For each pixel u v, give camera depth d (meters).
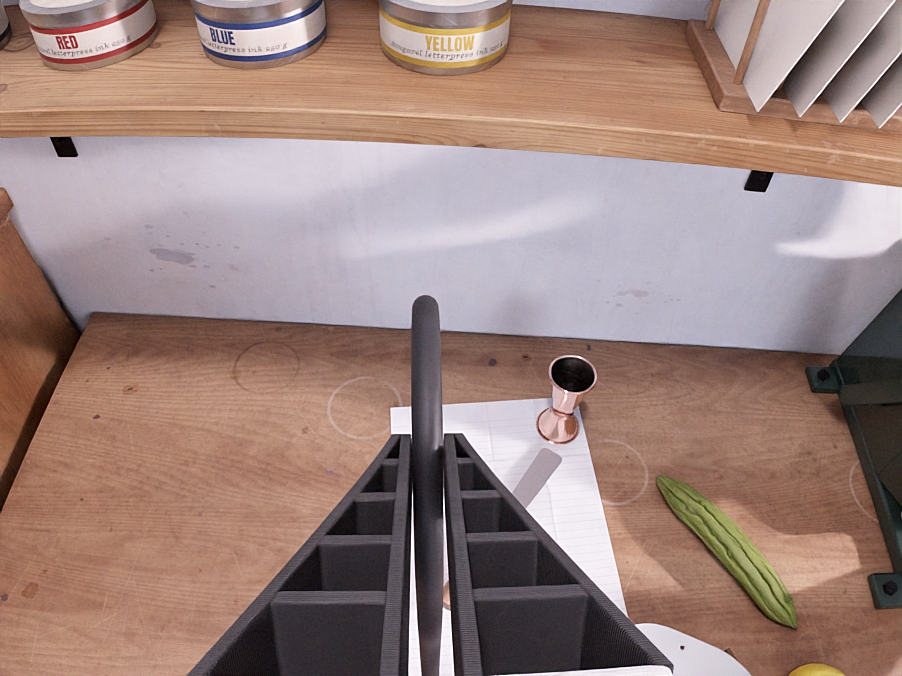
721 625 0.586
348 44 0.431
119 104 0.379
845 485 0.683
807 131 0.393
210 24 0.387
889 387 0.611
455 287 0.739
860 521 0.656
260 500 0.646
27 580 0.575
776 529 0.649
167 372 0.738
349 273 0.727
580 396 0.637
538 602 0.079
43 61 0.415
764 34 0.385
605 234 0.668
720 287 0.721
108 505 0.631
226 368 0.746
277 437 0.693
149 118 0.382
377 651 0.079
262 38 0.391
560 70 0.420
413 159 0.605
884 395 0.618
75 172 0.622
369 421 0.711
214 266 0.724
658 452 0.702
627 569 0.619
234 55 0.399
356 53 0.423
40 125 0.385
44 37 0.387
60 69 0.405
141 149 0.600
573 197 0.633
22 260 0.674
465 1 0.382
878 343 0.679
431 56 0.397
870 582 0.607
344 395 0.731
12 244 0.654
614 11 0.486
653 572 0.617
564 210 0.646
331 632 0.078
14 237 0.657
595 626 0.077
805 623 0.587
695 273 0.706
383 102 0.385
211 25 0.387
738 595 0.604
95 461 0.661
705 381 0.765
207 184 0.633
